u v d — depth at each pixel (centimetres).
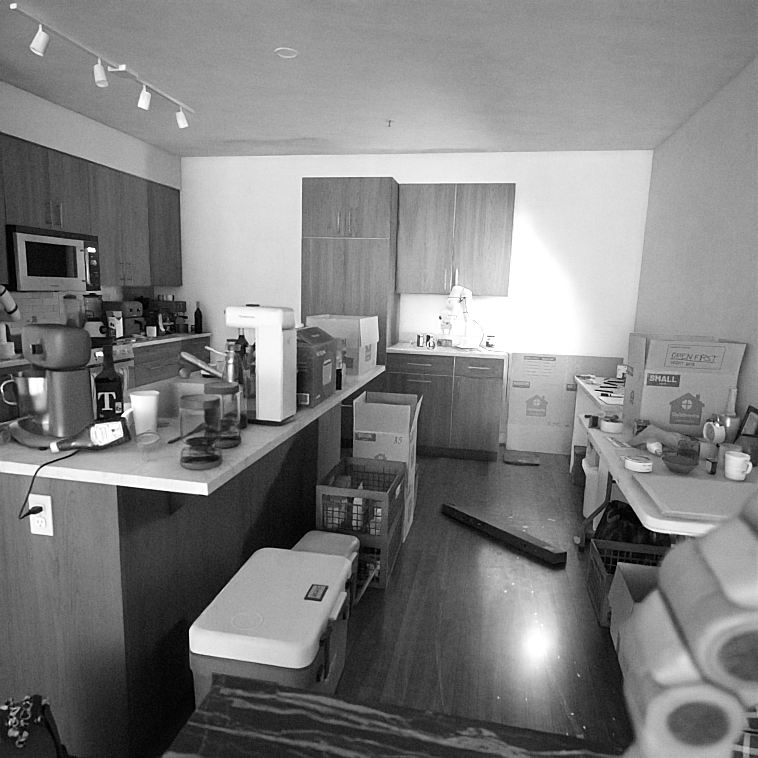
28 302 415.2
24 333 171.8
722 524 42.5
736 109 296.0
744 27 246.1
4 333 336.3
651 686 42.2
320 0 234.6
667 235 403.1
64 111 393.1
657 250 425.9
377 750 81.1
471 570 284.0
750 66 282.2
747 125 281.2
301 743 81.9
